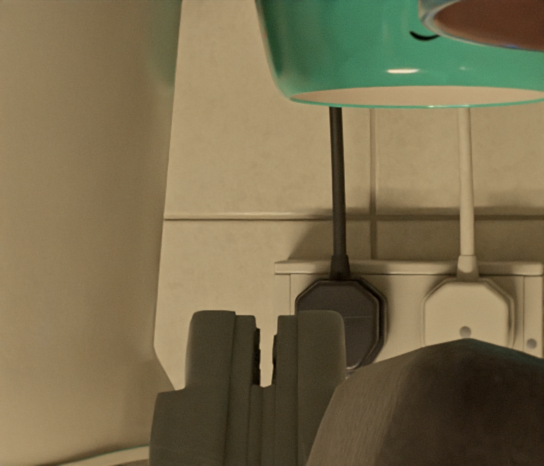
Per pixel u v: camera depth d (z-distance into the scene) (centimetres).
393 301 69.0
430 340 66.4
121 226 31.0
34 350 29.0
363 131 72.7
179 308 75.3
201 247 75.0
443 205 71.7
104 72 29.6
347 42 41.9
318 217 73.5
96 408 30.9
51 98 28.5
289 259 72.9
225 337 20.1
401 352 68.9
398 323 69.0
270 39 44.9
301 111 73.5
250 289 74.3
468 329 65.9
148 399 32.9
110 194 30.4
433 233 71.9
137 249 31.9
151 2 31.0
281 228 73.8
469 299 65.9
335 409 6.3
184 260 75.2
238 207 74.4
